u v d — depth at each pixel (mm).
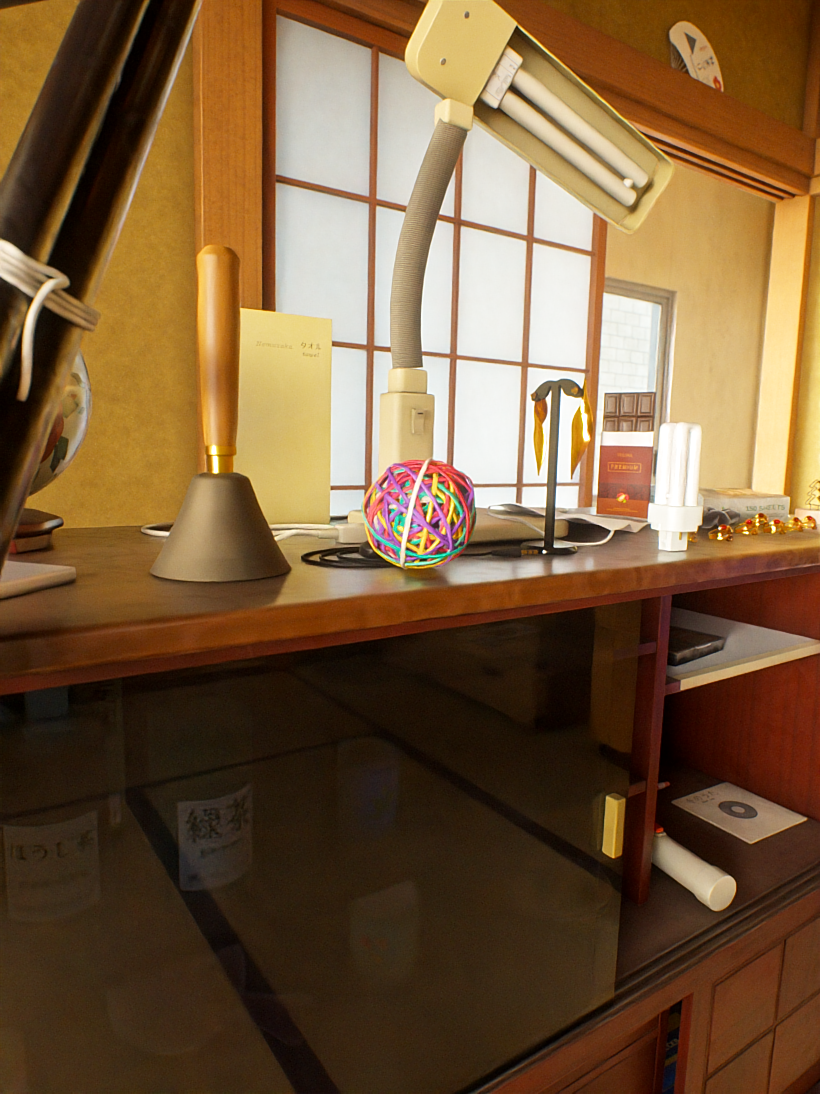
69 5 1069
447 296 1516
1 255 276
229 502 432
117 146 333
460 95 672
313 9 1260
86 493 1169
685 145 1823
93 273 319
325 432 718
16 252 279
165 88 359
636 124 1713
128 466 1200
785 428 2242
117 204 331
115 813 598
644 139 766
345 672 559
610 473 892
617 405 879
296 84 1281
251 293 1241
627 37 1704
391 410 662
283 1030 500
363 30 1317
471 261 1539
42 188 292
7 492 283
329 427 719
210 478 433
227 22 1162
